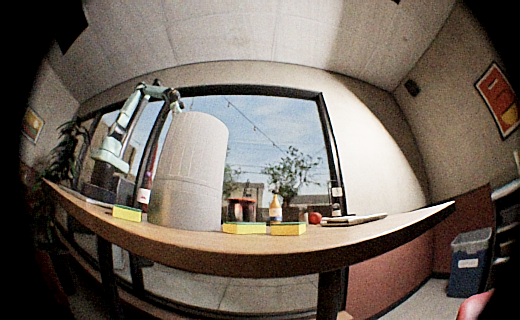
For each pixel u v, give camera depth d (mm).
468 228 404
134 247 97
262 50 1317
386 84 1536
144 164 899
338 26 945
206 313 581
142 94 490
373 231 165
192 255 108
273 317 629
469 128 471
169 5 560
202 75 1269
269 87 1289
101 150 276
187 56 1242
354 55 1250
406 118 1448
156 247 104
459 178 646
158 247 104
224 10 807
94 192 224
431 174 1069
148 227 158
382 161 1110
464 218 495
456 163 695
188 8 679
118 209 152
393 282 697
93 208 127
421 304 395
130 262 577
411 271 726
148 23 640
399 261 773
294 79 1359
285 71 1403
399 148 1217
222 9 792
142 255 96
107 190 295
